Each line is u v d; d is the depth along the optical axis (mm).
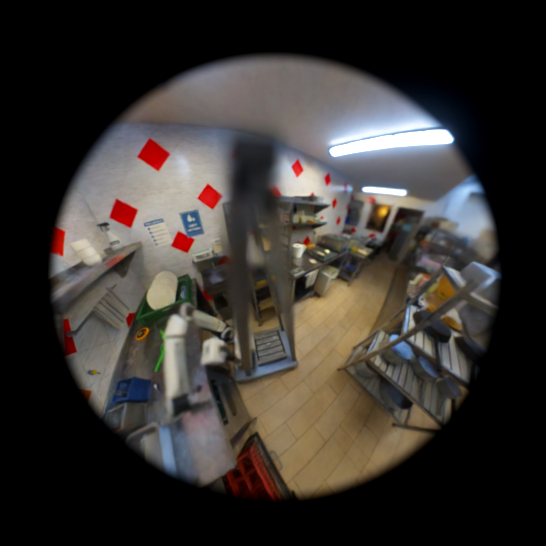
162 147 495
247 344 411
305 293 1932
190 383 424
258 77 248
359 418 646
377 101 277
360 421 623
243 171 108
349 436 544
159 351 528
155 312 692
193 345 604
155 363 464
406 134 403
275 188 136
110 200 454
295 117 549
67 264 240
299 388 960
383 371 595
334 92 300
